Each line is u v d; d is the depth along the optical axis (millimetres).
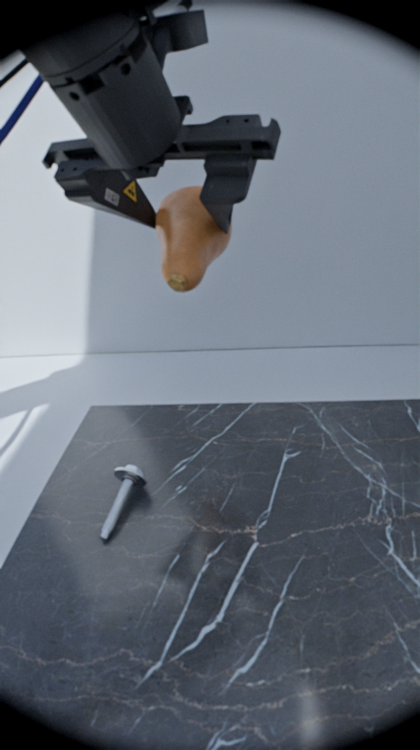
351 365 489
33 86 170
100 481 325
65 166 224
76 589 235
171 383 474
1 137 187
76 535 275
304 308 511
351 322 520
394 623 202
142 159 187
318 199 429
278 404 416
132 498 306
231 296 506
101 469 339
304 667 186
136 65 142
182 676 186
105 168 214
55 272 496
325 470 322
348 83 354
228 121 195
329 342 540
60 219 454
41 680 180
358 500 290
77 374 511
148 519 286
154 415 411
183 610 221
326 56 339
